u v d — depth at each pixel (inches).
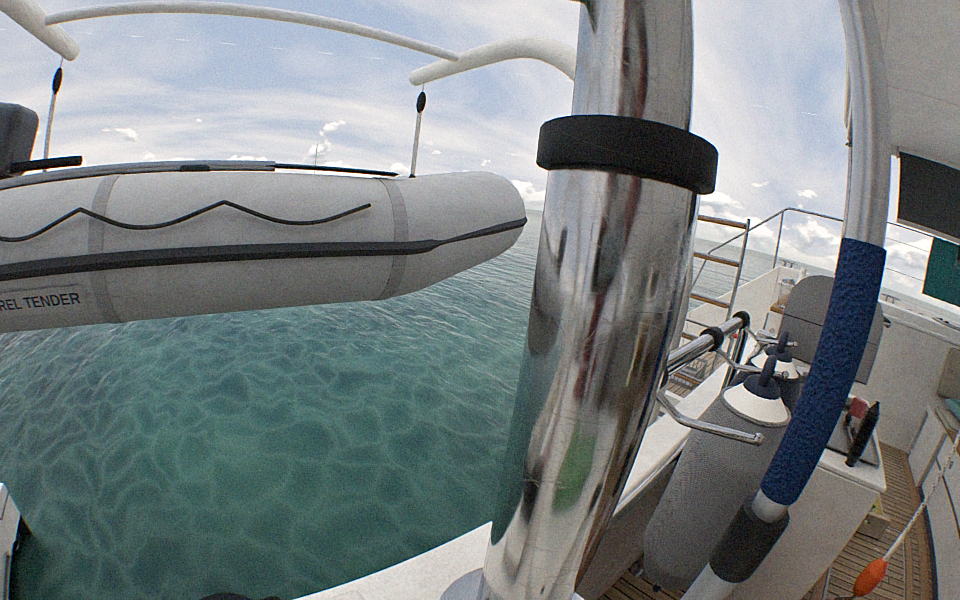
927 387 47.95
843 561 29.22
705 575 6.55
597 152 4.05
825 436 4.82
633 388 4.75
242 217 30.43
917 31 15.77
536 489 5.43
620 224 4.26
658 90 3.99
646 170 4.01
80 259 19.32
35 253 15.73
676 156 3.81
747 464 15.95
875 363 63.68
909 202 51.78
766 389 16.98
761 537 5.41
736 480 16.17
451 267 52.02
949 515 18.05
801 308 30.45
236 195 30.49
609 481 5.19
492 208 58.09
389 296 46.38
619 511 18.19
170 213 25.79
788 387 22.02
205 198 28.29
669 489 20.96
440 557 10.42
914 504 32.34
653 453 28.11
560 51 39.46
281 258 33.17
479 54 51.35
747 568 5.57
